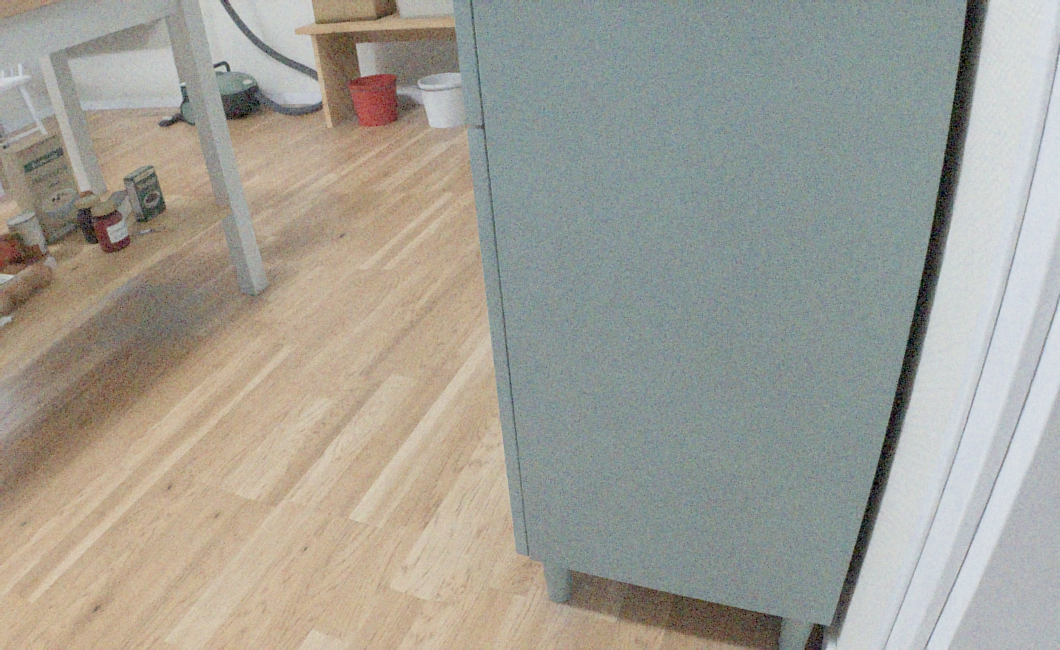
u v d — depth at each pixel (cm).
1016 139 39.7
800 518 79.4
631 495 87.2
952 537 39.2
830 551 80.2
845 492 75.3
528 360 82.5
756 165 61.7
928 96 53.2
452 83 302.0
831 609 84.8
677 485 83.7
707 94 60.2
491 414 145.3
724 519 83.7
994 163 44.6
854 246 61.9
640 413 80.3
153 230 174.0
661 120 62.9
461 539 118.2
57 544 121.5
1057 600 34.8
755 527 82.6
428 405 149.4
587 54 62.3
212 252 224.1
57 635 104.3
